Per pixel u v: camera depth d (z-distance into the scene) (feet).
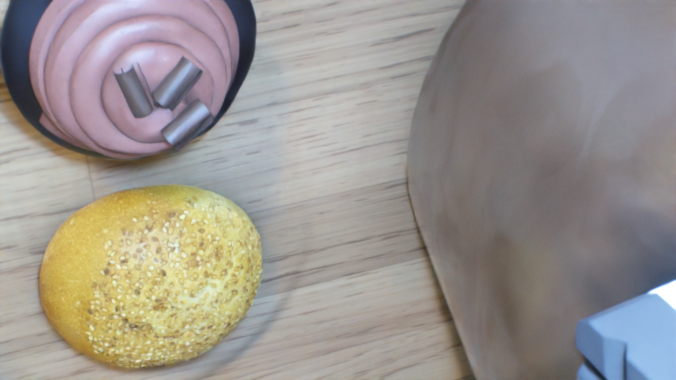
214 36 0.769
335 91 1.043
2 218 1.011
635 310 0.373
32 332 1.132
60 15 0.733
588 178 0.755
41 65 0.752
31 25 0.747
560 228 0.771
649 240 0.695
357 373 1.393
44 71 0.746
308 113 1.051
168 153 1.025
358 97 1.059
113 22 0.725
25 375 1.175
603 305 0.724
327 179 1.124
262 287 1.209
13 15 0.744
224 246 1.015
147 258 0.980
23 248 1.046
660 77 0.730
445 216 0.986
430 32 1.032
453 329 1.399
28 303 1.100
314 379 1.369
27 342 1.140
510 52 0.899
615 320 0.371
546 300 0.779
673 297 0.373
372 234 1.211
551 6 0.874
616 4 0.809
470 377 1.496
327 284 1.245
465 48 0.972
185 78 0.731
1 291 1.076
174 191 1.010
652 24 0.766
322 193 1.136
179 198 1.005
